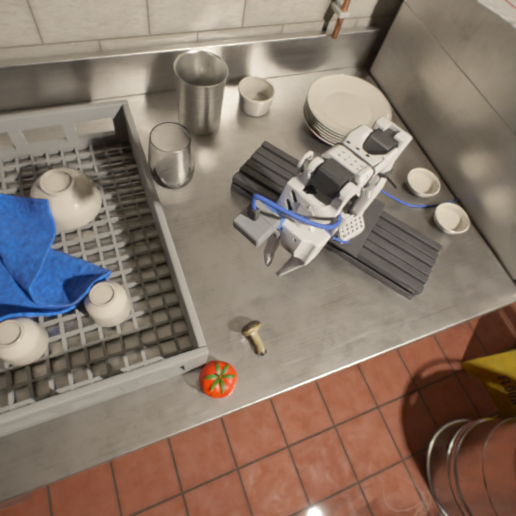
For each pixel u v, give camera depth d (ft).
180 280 1.805
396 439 4.712
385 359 5.163
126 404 1.824
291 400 4.733
